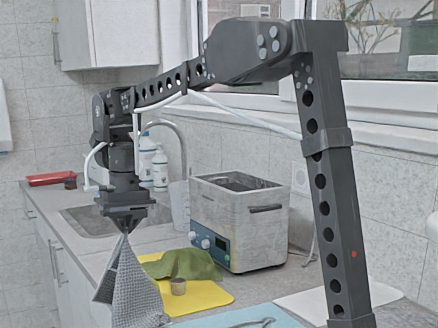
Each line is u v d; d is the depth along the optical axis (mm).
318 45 444
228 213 1174
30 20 2274
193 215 1363
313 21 440
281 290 1150
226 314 1040
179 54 2008
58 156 2579
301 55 448
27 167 2537
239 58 494
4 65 2306
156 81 702
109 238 1570
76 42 2040
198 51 1984
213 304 1091
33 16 2272
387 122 1156
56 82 2432
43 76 2396
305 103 480
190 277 1221
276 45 441
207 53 555
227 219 1185
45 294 2851
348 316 492
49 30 2324
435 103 1000
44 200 2099
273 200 1177
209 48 533
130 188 906
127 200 909
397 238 1069
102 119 843
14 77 2345
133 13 1891
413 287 1057
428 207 975
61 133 2539
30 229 2669
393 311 995
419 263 1028
